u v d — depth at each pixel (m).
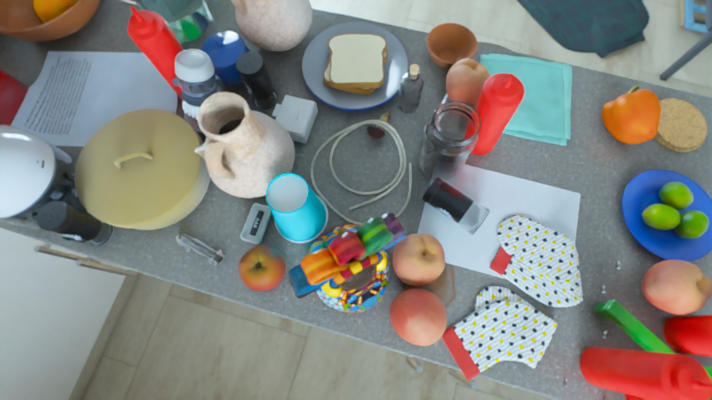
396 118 0.656
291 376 1.362
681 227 0.559
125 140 0.575
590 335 0.540
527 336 0.526
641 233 0.576
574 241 0.583
